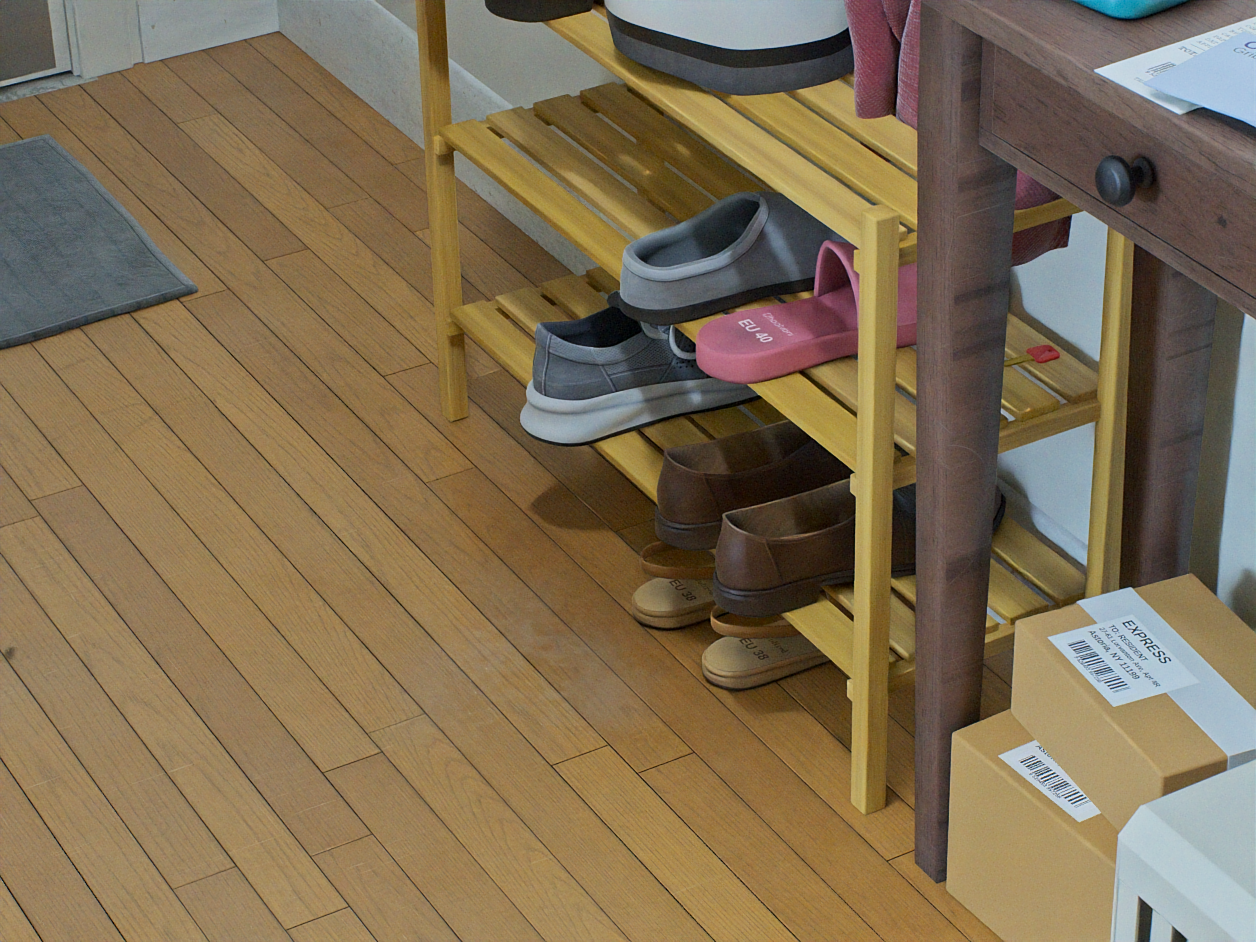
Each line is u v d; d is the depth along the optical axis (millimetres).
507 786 2709
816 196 2471
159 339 3391
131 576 3000
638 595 2917
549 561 3005
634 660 2864
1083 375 2624
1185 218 2036
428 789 2708
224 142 3800
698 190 2929
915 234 2433
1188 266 2052
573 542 3032
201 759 2752
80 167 3735
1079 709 2393
